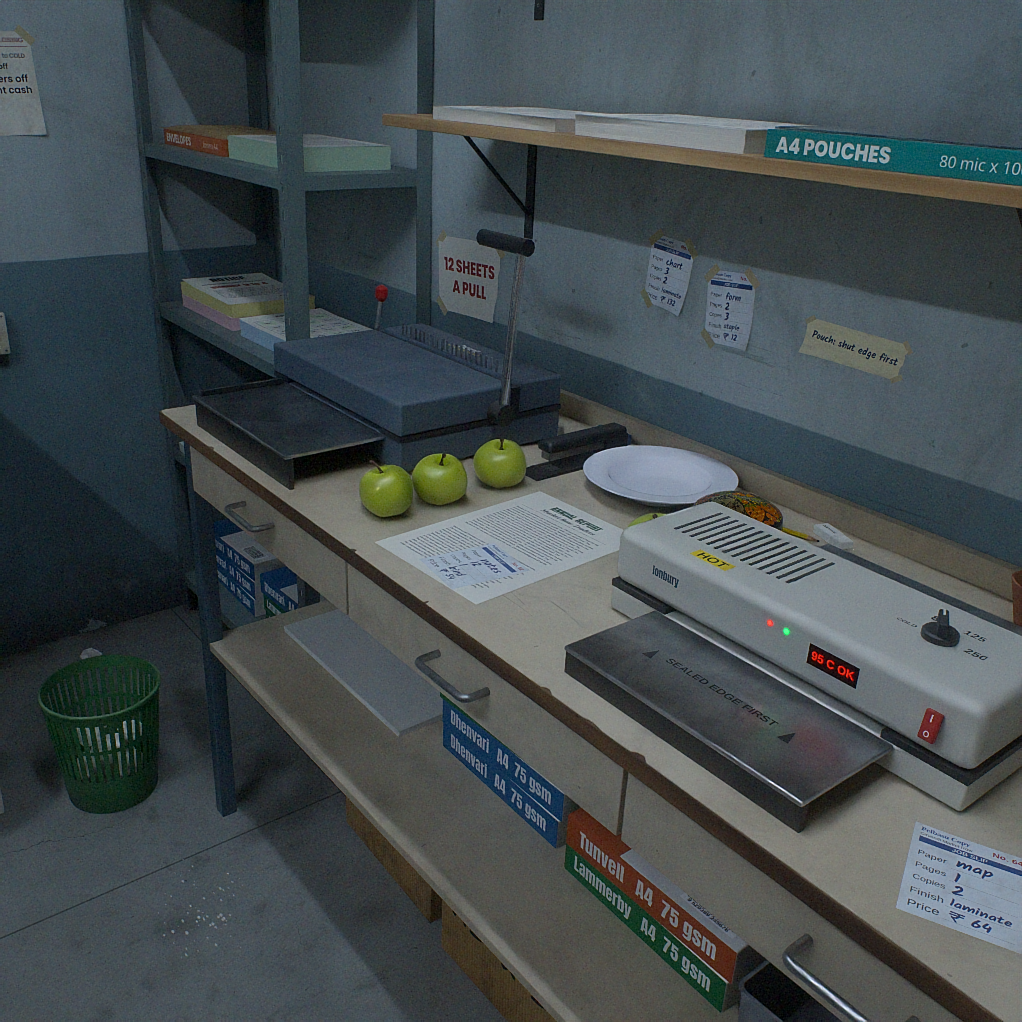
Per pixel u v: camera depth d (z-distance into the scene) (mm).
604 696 1021
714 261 1529
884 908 780
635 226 1640
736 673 1015
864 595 1019
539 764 1123
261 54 2483
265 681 1840
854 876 810
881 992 806
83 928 1834
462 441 1603
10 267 2342
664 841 980
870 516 1389
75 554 2671
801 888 811
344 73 2220
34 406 2479
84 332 2494
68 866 1971
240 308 2309
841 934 826
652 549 1114
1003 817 883
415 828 1503
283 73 1785
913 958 739
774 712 955
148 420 2671
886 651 920
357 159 1997
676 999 1245
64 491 2596
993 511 1268
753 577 1046
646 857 1007
